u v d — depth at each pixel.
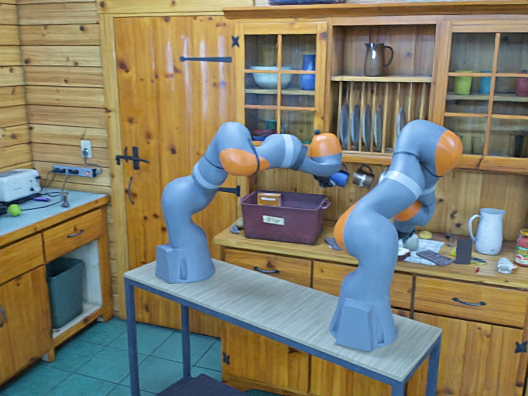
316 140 2.139
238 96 2.703
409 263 2.410
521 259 2.377
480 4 2.213
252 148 1.993
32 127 3.649
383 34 2.698
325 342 1.837
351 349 1.796
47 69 3.493
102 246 3.579
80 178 3.606
